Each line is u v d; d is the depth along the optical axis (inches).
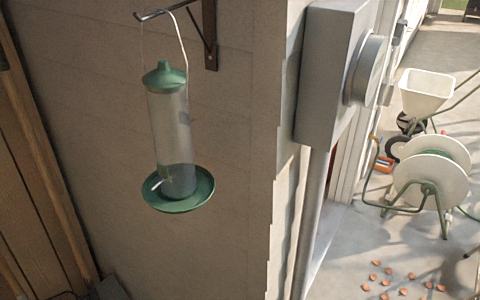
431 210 89.98
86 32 37.08
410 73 114.86
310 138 33.74
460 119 135.58
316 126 32.75
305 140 34.13
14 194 48.56
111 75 38.32
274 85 28.96
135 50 34.89
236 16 27.63
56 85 44.65
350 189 95.32
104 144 46.06
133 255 59.04
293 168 39.13
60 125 49.11
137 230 53.96
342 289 78.40
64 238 58.60
